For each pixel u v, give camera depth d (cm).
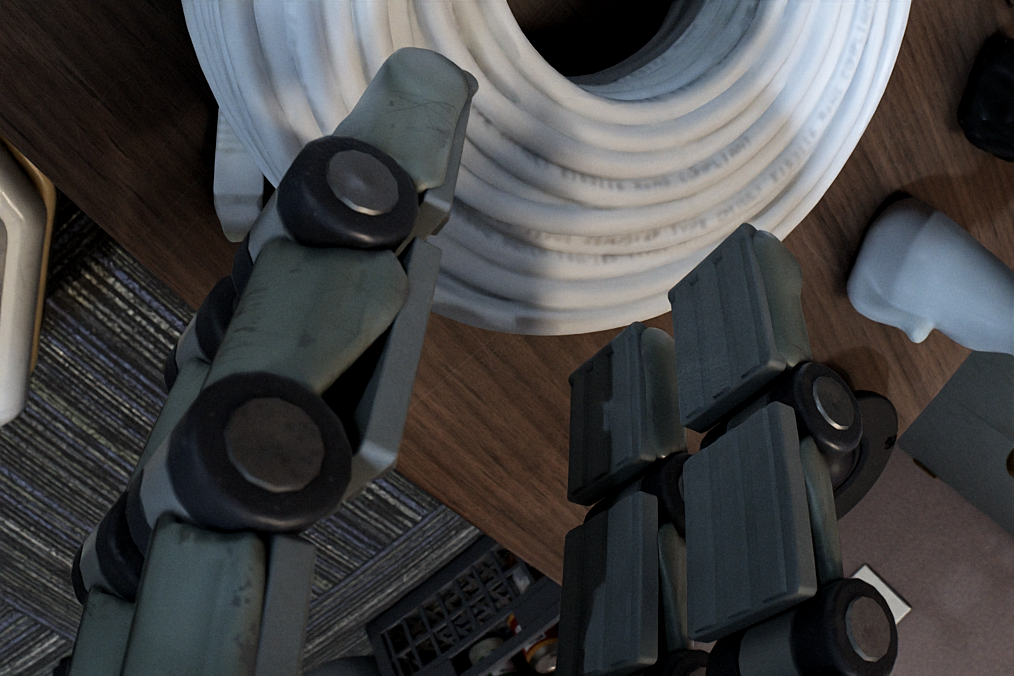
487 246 16.7
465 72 12.2
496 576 117.8
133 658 5.7
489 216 16.9
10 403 72.3
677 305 13.1
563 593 11.6
